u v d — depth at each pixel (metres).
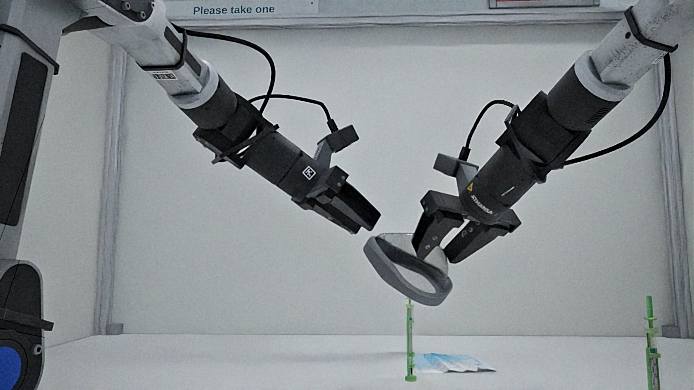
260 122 0.638
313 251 1.306
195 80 0.524
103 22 0.396
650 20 0.418
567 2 1.568
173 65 0.495
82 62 1.228
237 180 1.337
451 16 1.346
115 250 1.323
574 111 0.503
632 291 1.264
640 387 0.745
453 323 1.271
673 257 1.248
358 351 1.043
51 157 1.106
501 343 1.144
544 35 1.354
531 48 1.351
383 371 0.853
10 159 0.309
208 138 0.603
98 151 1.299
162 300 1.305
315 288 1.294
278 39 1.381
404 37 1.368
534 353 1.020
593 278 1.271
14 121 0.312
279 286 1.298
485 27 1.363
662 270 1.268
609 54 0.459
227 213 1.327
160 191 1.341
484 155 1.320
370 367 0.886
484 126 1.329
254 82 1.368
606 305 1.262
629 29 0.439
